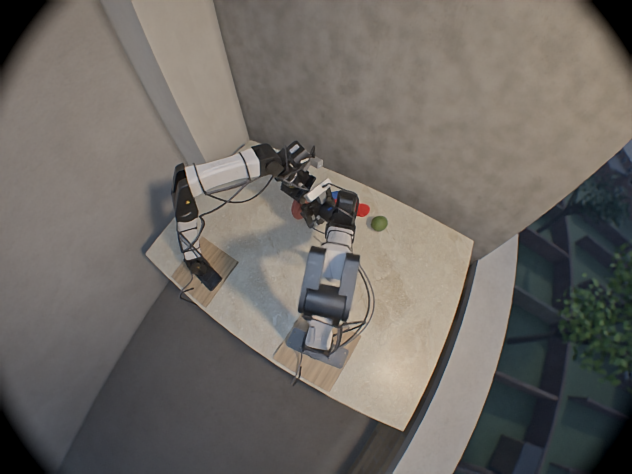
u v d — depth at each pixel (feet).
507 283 3.336
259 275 2.675
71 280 2.657
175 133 3.352
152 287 4.758
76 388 3.008
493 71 1.402
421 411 2.619
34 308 2.029
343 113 2.814
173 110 2.733
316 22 1.852
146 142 3.163
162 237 2.926
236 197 3.223
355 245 2.850
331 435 3.720
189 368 4.316
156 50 1.824
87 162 2.331
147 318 4.809
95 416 3.380
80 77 1.649
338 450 3.550
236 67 2.892
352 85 2.381
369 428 3.768
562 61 0.939
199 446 3.454
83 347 3.130
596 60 0.735
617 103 0.805
